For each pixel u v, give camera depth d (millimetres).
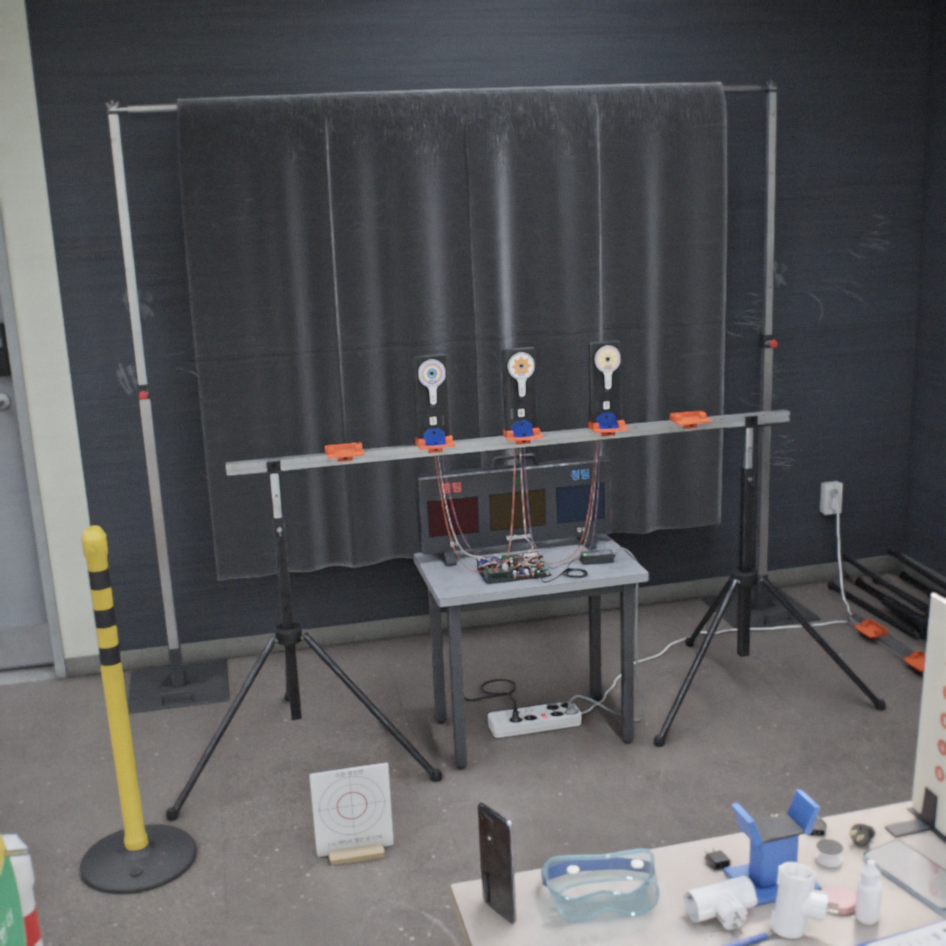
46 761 3549
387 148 3708
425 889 2855
